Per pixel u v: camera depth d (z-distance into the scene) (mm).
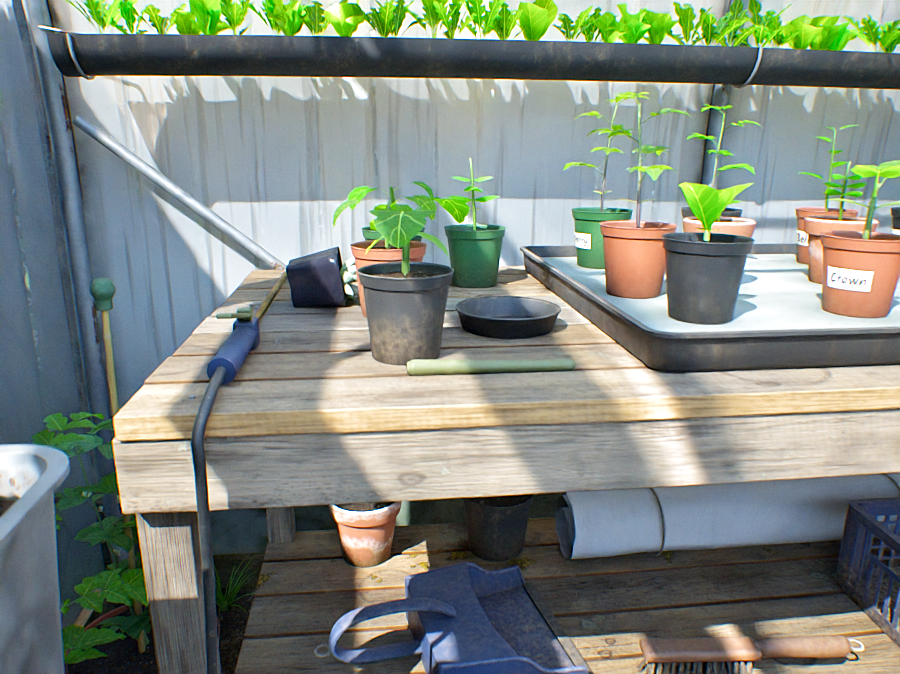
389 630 1013
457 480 569
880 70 1201
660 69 1166
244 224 1460
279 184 1447
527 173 1356
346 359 664
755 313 753
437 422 549
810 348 628
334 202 1331
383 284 618
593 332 766
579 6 1243
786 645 890
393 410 542
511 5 1408
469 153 1331
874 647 973
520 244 1394
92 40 1042
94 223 1295
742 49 1157
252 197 1447
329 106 1419
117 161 1268
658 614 1049
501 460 568
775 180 1422
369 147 1449
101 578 774
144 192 1290
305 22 1104
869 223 737
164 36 1052
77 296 1299
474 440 561
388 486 563
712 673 928
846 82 1222
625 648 977
